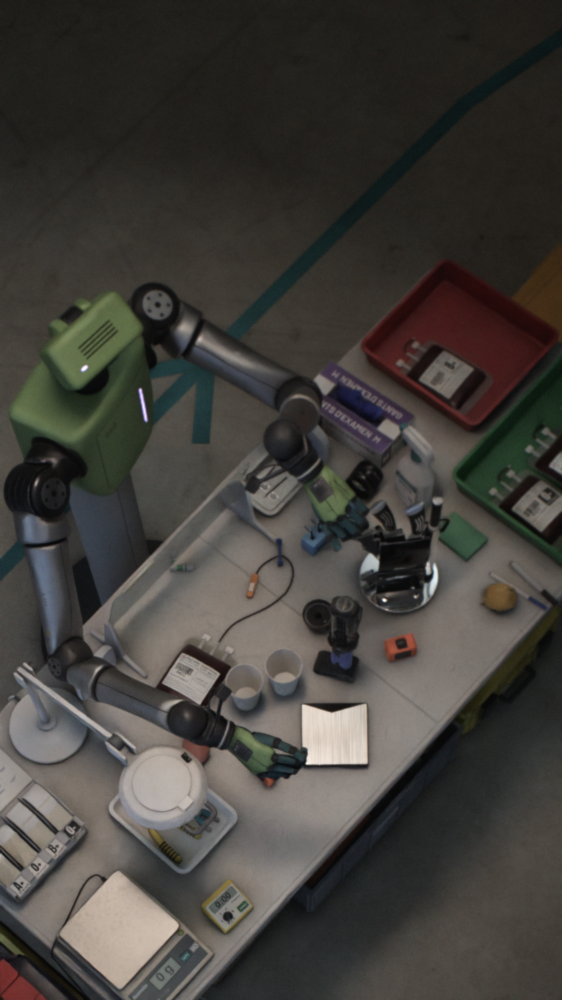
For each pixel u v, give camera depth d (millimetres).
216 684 3330
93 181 4676
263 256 4506
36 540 2981
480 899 3875
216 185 4603
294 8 4756
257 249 4516
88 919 3194
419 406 3473
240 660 3365
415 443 3185
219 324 4462
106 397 2928
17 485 2954
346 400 3412
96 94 4772
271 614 3384
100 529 3458
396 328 3531
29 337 4548
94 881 3275
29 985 3018
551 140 4475
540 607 3291
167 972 3161
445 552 3363
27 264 4624
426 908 3890
